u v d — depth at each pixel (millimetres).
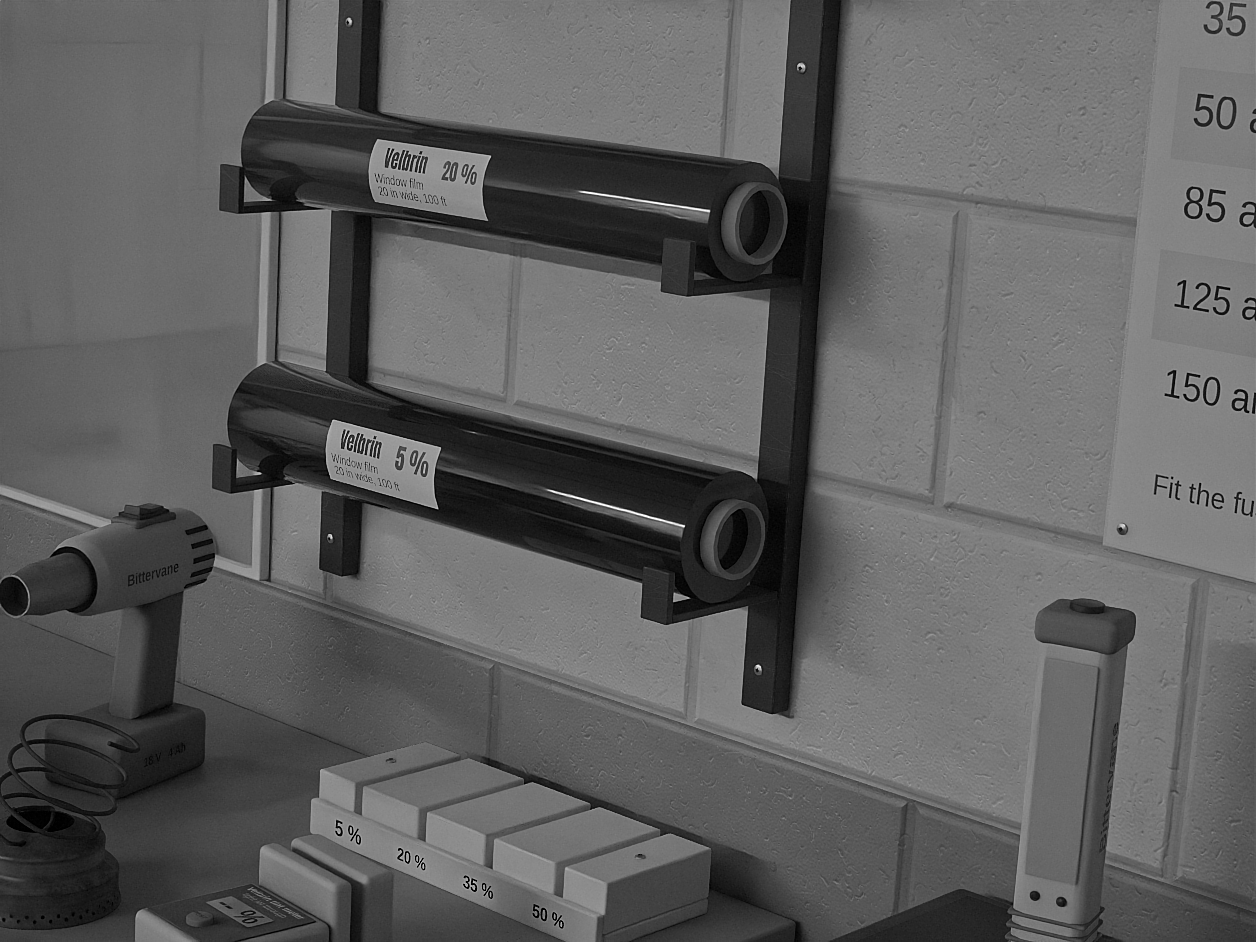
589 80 1859
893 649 1729
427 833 1843
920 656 1714
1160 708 1589
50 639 2384
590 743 1938
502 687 1998
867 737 1753
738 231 1647
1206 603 1558
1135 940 1622
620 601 1899
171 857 1857
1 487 2426
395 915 1775
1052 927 1461
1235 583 1543
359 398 1919
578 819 1844
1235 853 1564
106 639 2357
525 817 1841
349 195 1886
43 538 2409
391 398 1907
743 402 1794
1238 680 1549
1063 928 1457
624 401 1873
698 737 1861
